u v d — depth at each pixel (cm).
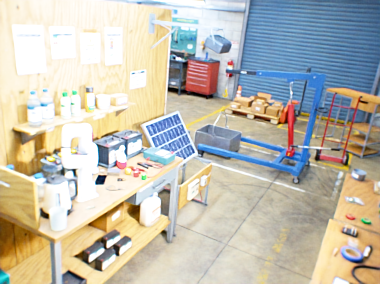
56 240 187.7
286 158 512.7
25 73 225.3
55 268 197.6
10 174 190.1
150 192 270.5
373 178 522.1
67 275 246.0
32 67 228.6
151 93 360.6
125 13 295.6
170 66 905.3
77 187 213.6
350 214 252.8
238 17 856.8
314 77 462.9
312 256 333.7
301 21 787.2
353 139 609.8
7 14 206.4
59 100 255.5
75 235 290.7
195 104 845.4
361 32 738.5
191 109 798.0
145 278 285.9
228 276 297.1
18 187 189.9
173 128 365.5
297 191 458.2
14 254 255.1
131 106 335.3
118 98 293.3
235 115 778.9
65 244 279.0
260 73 496.7
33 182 182.2
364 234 211.5
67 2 241.0
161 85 374.0
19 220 198.2
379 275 178.2
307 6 774.5
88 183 225.5
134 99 336.8
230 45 306.7
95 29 269.5
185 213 382.4
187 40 936.4
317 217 401.5
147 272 292.5
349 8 738.7
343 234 209.1
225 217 382.5
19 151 236.2
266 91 863.0
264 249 336.4
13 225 247.8
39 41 228.7
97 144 271.0
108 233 281.8
